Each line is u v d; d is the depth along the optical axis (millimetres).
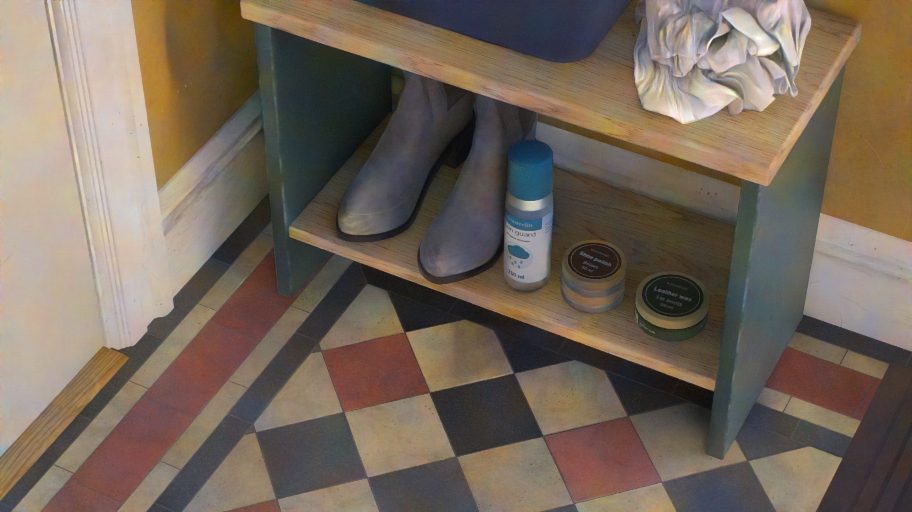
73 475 2196
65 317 2230
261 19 2105
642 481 2187
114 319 2307
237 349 2342
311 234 2319
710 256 2289
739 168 1910
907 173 2197
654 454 2216
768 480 2187
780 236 2091
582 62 2021
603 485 2182
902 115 2151
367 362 2325
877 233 2268
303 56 2218
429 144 2333
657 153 2361
